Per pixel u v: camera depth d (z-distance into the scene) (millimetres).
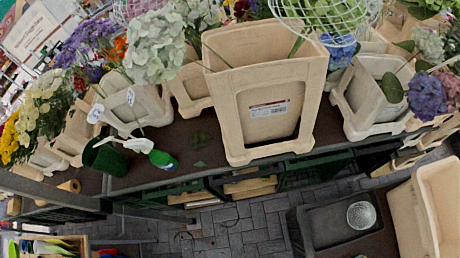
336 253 717
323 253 727
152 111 684
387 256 665
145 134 647
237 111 399
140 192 1057
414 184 502
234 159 615
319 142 652
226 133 478
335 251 721
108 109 594
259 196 1465
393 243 678
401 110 500
